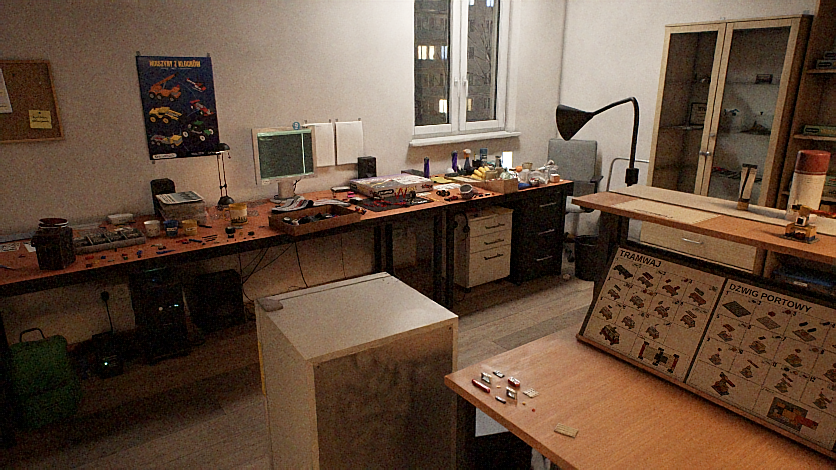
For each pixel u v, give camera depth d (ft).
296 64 11.864
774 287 4.599
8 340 10.051
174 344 9.981
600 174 16.019
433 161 14.575
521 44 15.373
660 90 12.686
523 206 12.998
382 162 13.678
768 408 4.381
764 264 11.978
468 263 12.749
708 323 4.884
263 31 11.315
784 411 4.301
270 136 11.227
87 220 10.307
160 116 10.585
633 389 4.876
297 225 9.323
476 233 12.623
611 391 4.847
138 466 7.561
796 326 4.407
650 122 14.495
